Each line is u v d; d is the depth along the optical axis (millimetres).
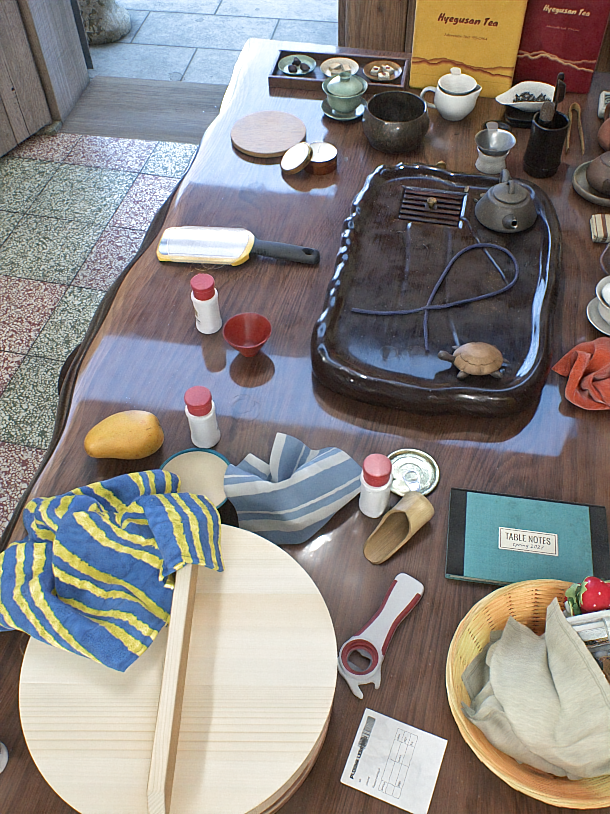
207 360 1263
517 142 1620
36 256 2585
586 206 1487
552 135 1468
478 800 856
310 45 1885
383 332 1232
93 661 847
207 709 813
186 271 1395
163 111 3093
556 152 1500
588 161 1533
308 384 1227
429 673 943
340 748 892
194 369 1251
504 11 1583
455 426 1171
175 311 1333
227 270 1395
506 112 1650
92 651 821
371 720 910
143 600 881
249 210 1498
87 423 1188
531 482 1108
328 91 1673
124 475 1033
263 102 1733
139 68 3320
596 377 1183
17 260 2574
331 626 866
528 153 1524
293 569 910
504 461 1131
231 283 1373
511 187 1345
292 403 1204
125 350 1279
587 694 820
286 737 795
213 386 1228
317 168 1550
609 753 828
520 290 1285
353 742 896
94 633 822
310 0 3674
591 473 1115
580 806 789
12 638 980
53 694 826
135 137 2999
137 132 3013
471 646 919
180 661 807
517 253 1341
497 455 1137
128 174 2856
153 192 2786
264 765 779
